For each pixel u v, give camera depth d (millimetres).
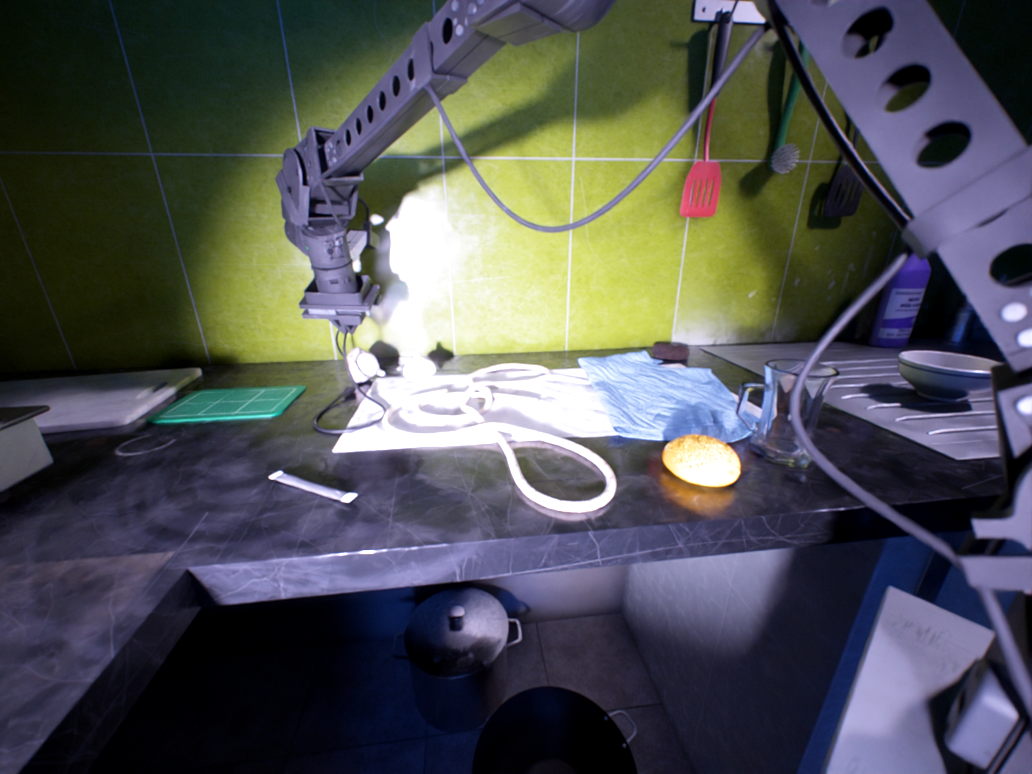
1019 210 150
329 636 1144
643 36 745
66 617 275
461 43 310
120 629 266
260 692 1038
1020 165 146
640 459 466
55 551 335
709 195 854
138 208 744
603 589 1206
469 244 832
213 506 391
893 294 878
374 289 662
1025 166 146
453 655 901
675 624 908
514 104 757
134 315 804
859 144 855
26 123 684
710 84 769
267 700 1020
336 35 693
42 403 621
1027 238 150
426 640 934
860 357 843
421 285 848
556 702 945
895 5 158
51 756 210
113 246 759
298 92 713
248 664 1108
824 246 922
